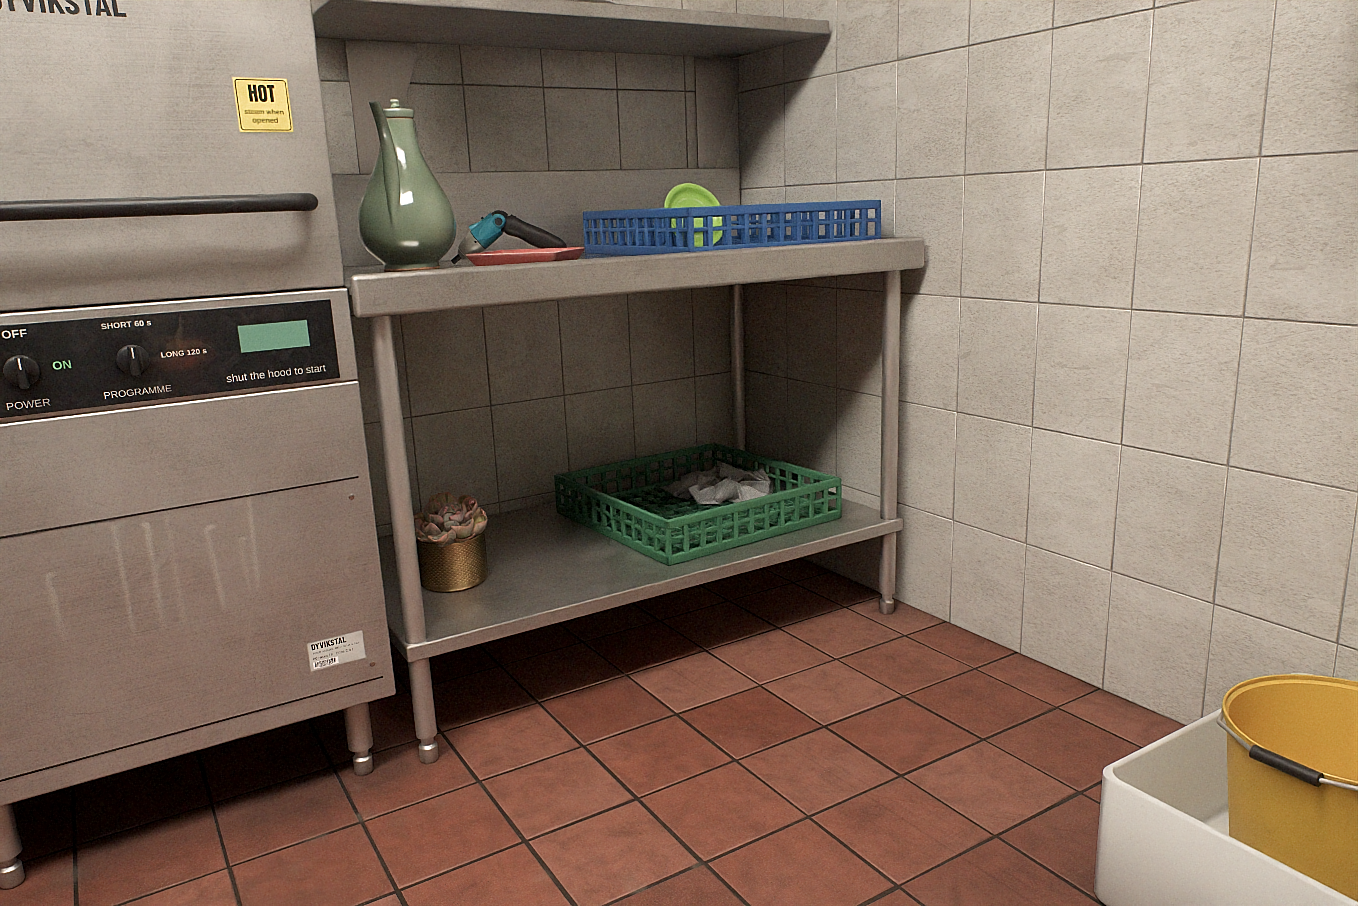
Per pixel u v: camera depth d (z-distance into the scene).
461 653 2.256
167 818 1.670
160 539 1.481
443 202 1.920
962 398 2.163
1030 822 1.568
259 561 1.562
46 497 1.392
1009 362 2.038
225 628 1.555
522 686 2.090
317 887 1.482
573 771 1.762
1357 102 1.427
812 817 1.605
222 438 1.499
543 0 1.932
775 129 2.560
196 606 1.526
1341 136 1.451
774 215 2.470
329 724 1.961
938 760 1.754
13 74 1.283
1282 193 1.534
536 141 2.399
